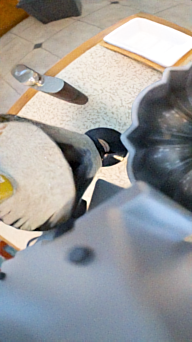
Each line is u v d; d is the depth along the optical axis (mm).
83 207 109
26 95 292
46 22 1028
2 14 760
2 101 1102
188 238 276
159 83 179
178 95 254
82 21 1032
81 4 1028
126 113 279
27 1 615
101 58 279
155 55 248
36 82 188
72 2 783
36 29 1069
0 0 555
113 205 51
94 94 282
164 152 269
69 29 1043
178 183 257
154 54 248
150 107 232
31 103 292
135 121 182
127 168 184
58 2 752
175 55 225
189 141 261
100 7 1015
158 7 974
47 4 745
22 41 1082
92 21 1026
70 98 226
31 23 1074
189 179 266
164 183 257
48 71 288
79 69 283
